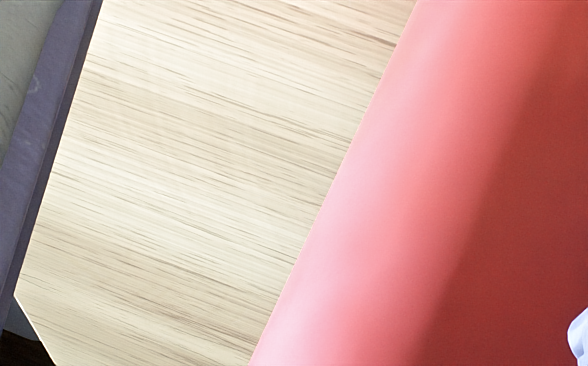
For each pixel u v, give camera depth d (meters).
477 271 0.178
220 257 0.418
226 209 0.383
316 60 0.292
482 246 0.179
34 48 0.068
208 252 0.418
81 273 0.487
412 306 0.178
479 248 0.179
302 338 0.184
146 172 0.383
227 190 0.371
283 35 0.289
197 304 0.465
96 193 0.413
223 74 0.315
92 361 0.588
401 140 0.193
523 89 0.188
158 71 0.326
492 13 0.196
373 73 0.287
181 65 0.319
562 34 0.191
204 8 0.292
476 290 0.177
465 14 0.199
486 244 0.179
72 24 0.071
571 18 0.192
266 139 0.335
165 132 0.355
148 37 0.314
